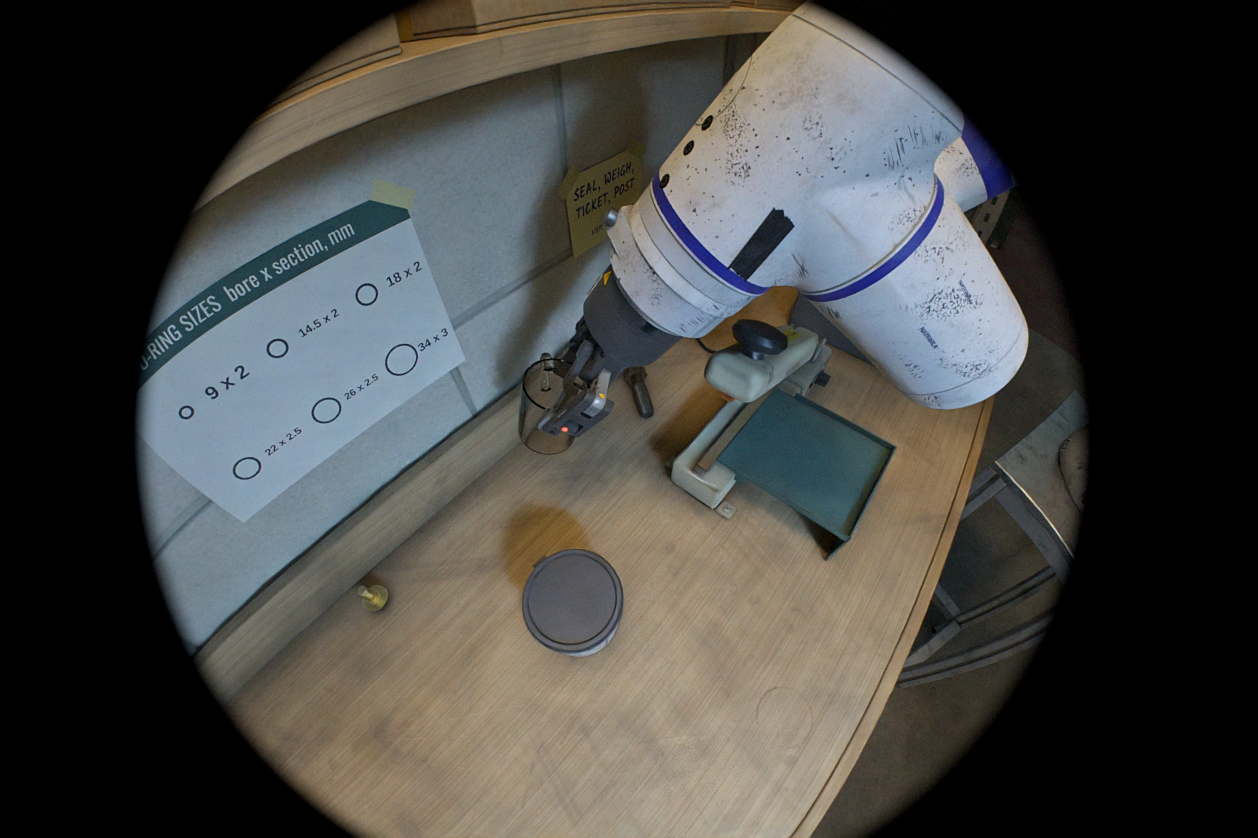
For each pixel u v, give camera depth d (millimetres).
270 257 288
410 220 363
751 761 388
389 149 316
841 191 177
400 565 529
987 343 218
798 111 159
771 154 174
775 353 404
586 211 528
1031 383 1865
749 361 411
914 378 252
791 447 541
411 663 456
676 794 374
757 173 181
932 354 229
